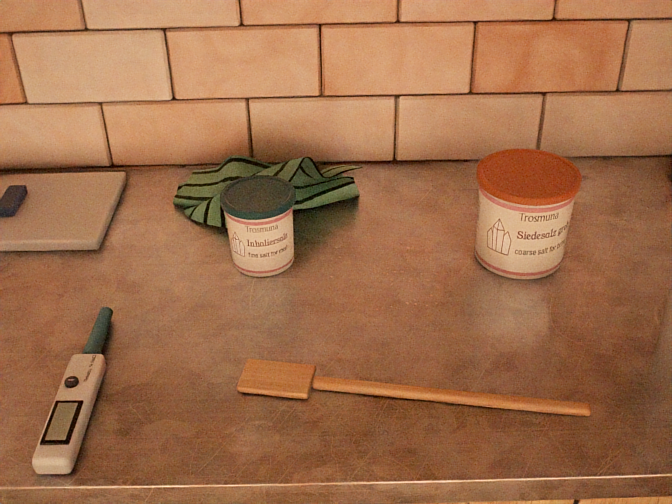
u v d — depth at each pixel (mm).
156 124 1108
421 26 1035
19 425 741
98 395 772
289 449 714
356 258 953
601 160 1141
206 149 1131
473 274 923
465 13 1024
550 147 1136
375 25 1035
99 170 1142
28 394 775
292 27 1036
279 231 898
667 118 1112
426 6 1019
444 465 696
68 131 1111
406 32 1038
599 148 1138
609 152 1141
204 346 829
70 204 1035
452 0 1015
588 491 692
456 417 742
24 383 787
